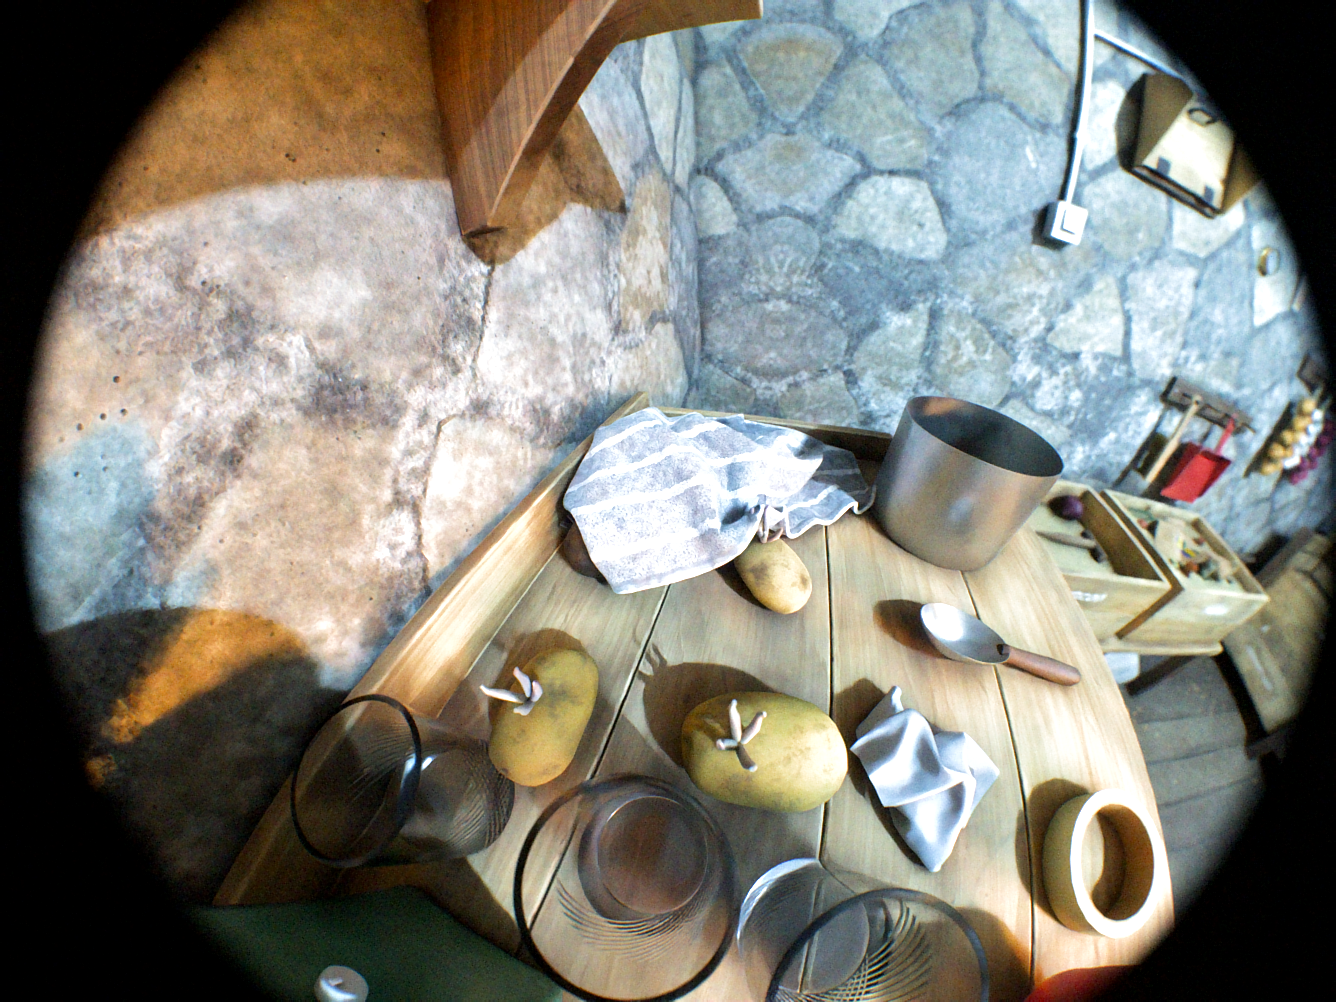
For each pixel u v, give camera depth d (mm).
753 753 136
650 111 344
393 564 178
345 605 144
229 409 81
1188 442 435
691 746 148
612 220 346
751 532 240
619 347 435
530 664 188
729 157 543
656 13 119
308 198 82
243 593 89
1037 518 698
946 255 533
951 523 248
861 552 300
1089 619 489
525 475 297
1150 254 301
